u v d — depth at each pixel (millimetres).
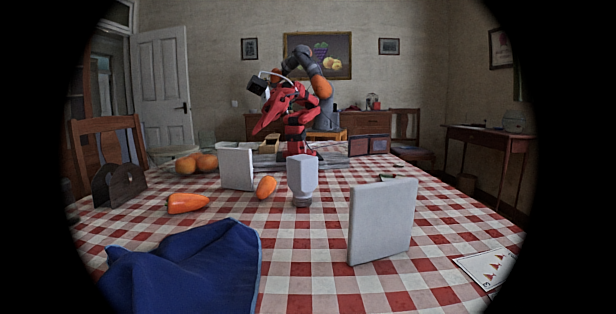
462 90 2351
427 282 209
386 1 2445
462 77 2330
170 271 197
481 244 259
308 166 381
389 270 233
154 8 2542
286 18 2542
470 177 2129
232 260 249
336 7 2490
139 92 2610
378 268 237
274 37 2597
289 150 619
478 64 2038
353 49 2594
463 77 2312
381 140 834
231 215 374
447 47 2527
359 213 228
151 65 2540
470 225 310
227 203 424
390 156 814
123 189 417
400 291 201
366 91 2699
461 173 2176
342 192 469
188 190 496
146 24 2592
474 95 2153
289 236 308
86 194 781
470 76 2190
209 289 203
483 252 240
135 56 2508
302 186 379
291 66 2032
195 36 2619
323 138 2379
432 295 191
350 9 2489
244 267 243
